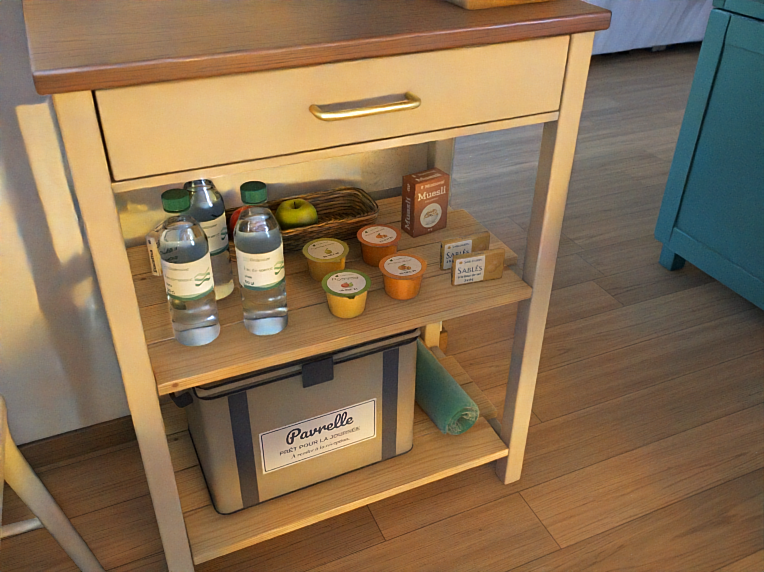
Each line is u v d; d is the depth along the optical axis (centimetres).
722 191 174.5
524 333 117.2
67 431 138.9
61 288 123.6
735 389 159.9
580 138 281.6
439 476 126.4
